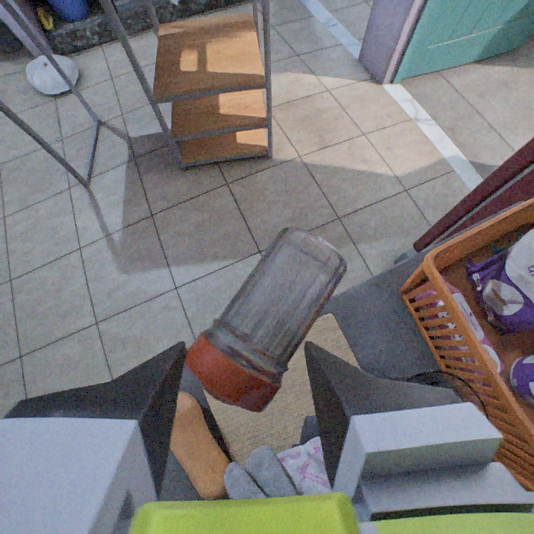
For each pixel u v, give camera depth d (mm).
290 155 1442
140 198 1379
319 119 1524
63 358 1130
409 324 379
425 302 323
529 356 340
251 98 1249
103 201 1381
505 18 1481
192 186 1393
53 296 1222
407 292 369
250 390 106
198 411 316
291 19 1871
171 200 1370
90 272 1257
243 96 1255
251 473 297
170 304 1203
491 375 238
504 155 1440
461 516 57
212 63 1030
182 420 296
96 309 1199
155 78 1011
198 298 1210
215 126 1195
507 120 1526
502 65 1683
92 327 1173
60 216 1361
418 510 57
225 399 104
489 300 344
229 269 1249
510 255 303
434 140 1474
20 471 52
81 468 53
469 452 64
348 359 362
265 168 1418
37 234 1331
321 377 101
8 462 54
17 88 1700
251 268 1249
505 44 1645
